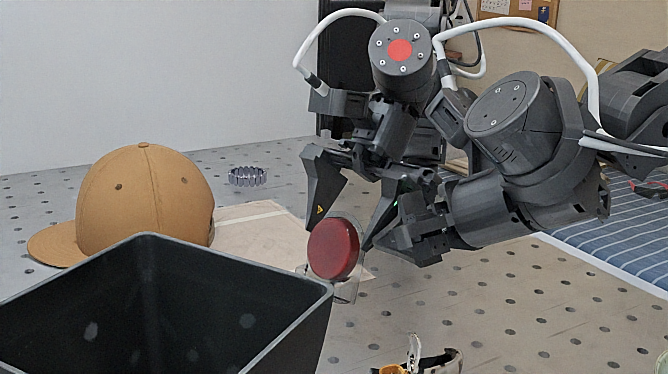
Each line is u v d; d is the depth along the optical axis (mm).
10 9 1082
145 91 1248
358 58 2809
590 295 795
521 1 2827
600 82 466
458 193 507
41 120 1165
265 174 1150
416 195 522
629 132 428
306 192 1119
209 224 973
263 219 997
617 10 2423
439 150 1044
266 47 1351
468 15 836
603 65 2425
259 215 1012
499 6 2950
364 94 610
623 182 2125
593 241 1675
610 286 819
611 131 444
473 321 732
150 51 1229
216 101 1331
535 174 427
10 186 1107
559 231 1737
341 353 666
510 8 2893
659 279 1481
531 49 2835
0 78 1108
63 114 1182
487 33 3062
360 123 651
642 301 783
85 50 1167
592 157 433
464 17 3176
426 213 512
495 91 449
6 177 1150
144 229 810
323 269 648
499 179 462
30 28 1108
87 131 1214
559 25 2678
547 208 451
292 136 1451
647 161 431
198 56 1281
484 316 743
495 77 3059
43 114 1163
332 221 649
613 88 450
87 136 1217
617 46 2447
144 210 809
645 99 422
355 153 655
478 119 440
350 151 687
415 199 519
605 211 457
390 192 611
